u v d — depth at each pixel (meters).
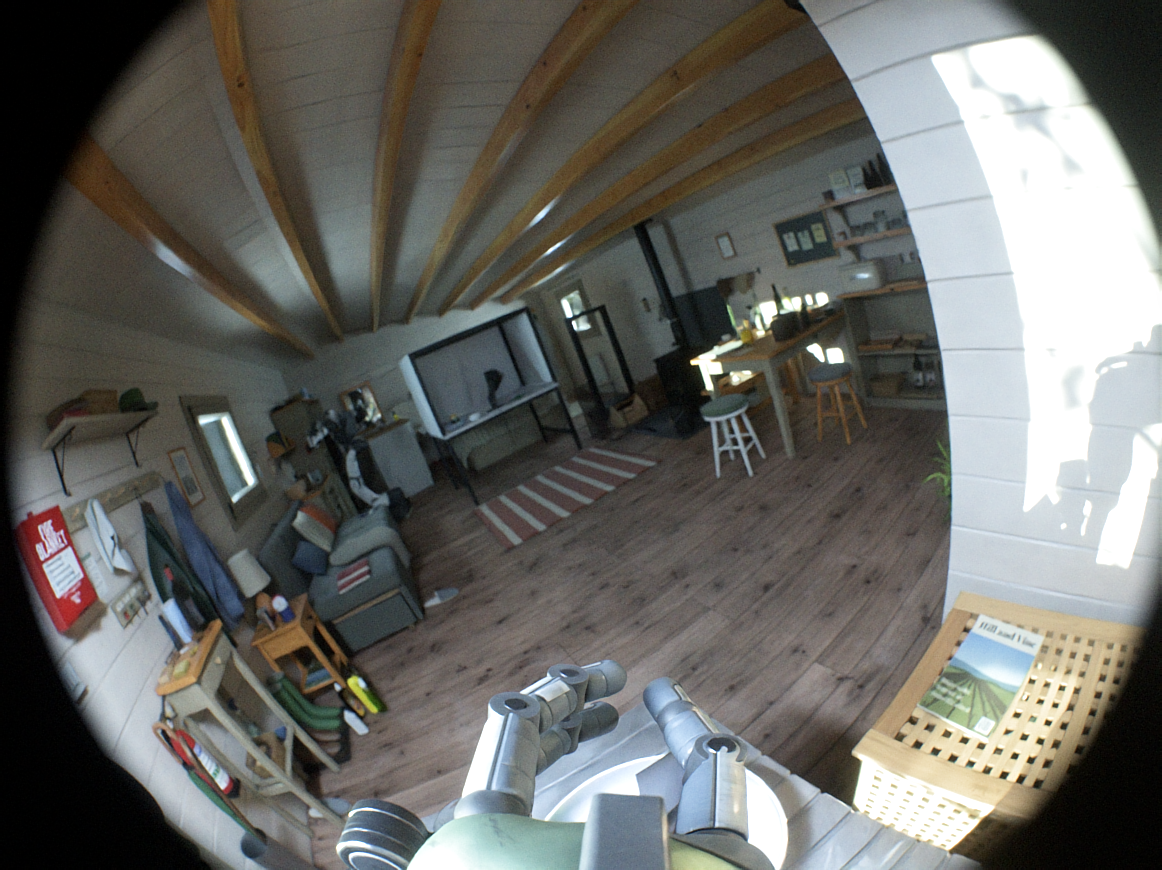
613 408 5.121
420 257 3.736
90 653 0.439
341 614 2.272
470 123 1.694
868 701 1.060
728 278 4.070
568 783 0.520
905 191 0.629
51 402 0.594
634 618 2.010
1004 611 0.634
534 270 5.848
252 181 1.384
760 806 0.369
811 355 3.719
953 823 0.347
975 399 0.677
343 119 1.288
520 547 3.173
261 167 1.163
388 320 6.627
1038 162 0.341
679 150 2.360
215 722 0.957
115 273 0.969
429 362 5.022
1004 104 0.335
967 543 0.781
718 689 1.418
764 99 1.720
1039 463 0.563
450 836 0.064
